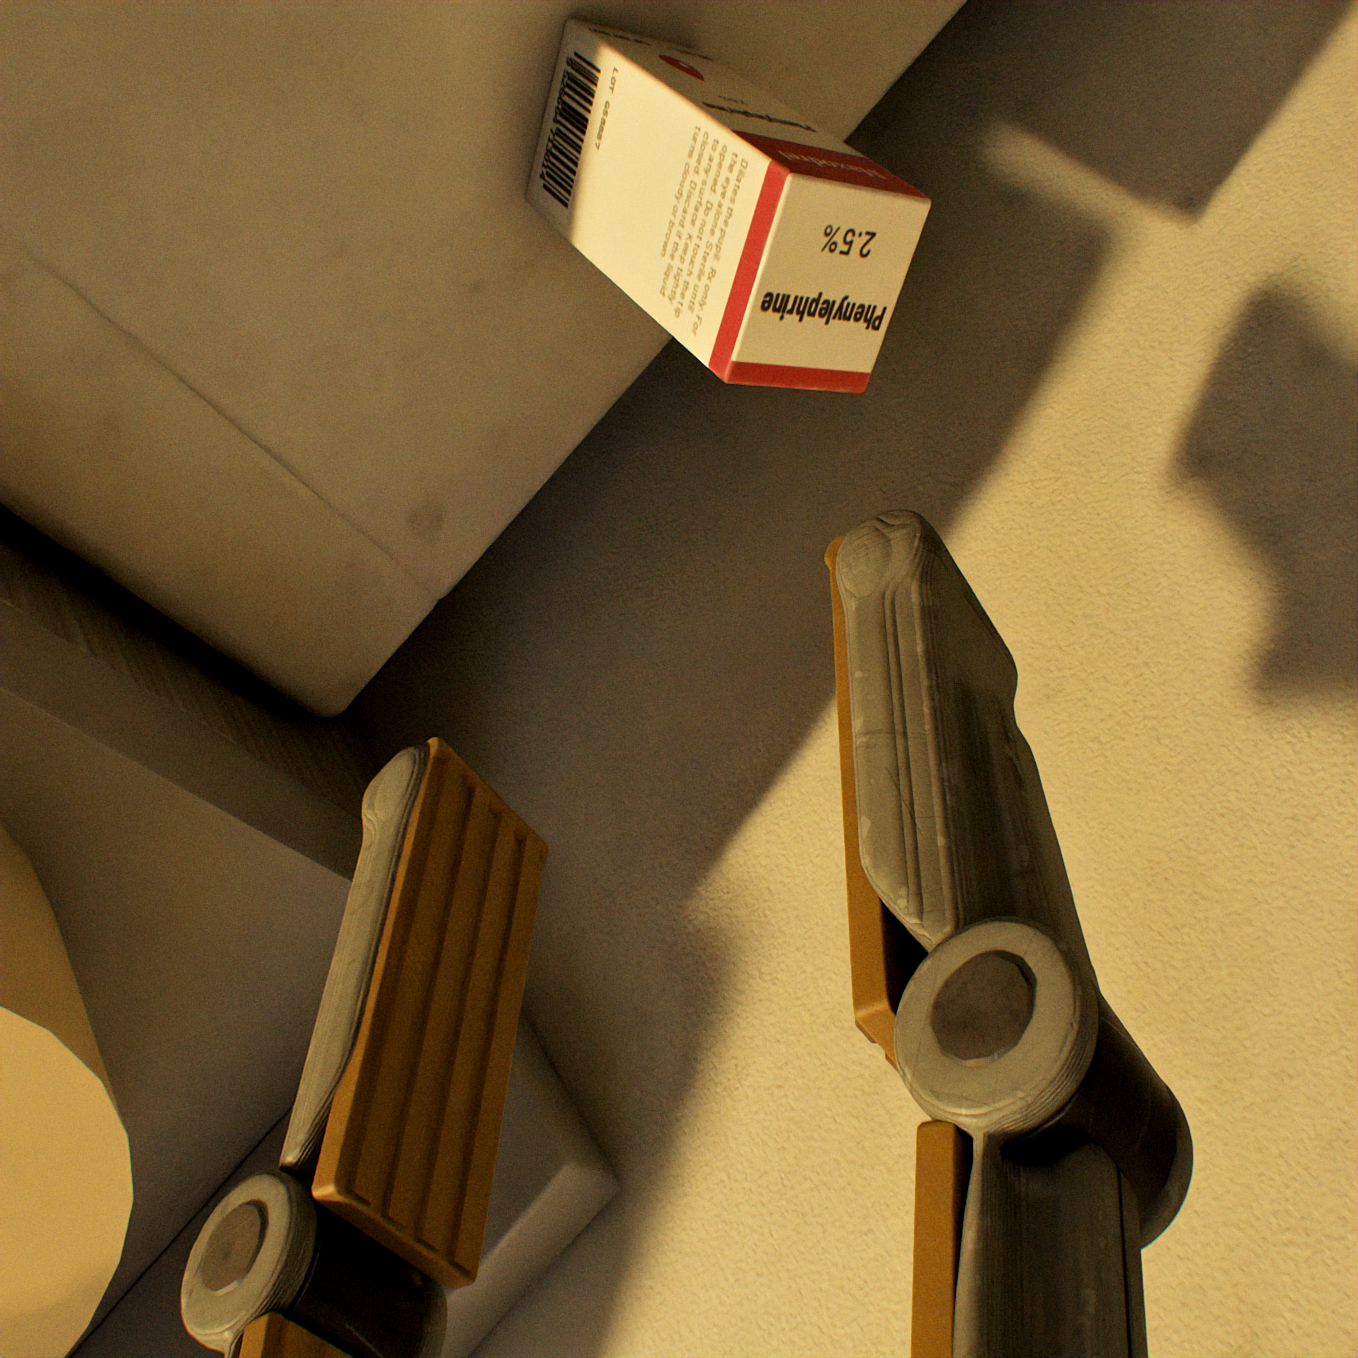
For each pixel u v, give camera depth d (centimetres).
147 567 28.7
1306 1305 22.5
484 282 29.5
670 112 24.9
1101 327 31.8
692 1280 27.7
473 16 26.5
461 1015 17.6
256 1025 29.7
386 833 18.3
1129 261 32.1
